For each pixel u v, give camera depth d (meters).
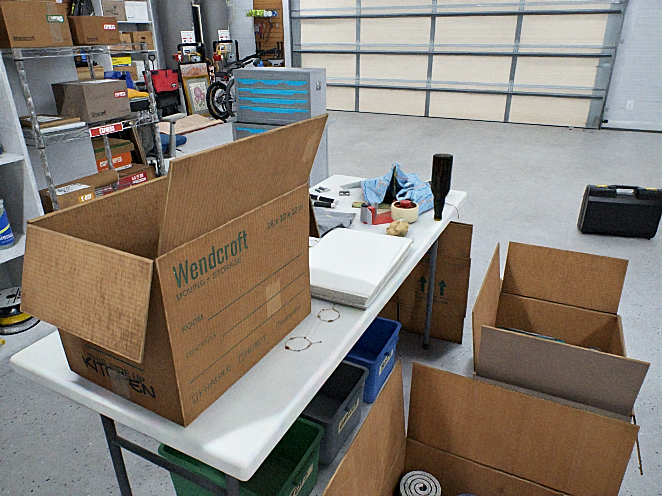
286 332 1.060
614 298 1.308
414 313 2.279
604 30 6.351
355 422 1.782
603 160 5.266
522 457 1.078
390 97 8.003
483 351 1.043
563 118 6.949
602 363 0.931
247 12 8.687
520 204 4.006
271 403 0.874
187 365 0.794
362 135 6.594
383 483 1.077
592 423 0.975
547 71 6.824
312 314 1.142
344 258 1.335
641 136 6.360
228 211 0.795
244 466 0.757
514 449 1.080
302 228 1.033
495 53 6.981
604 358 0.923
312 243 1.516
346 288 1.183
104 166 3.212
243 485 1.533
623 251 3.161
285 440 1.594
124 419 0.872
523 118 7.192
